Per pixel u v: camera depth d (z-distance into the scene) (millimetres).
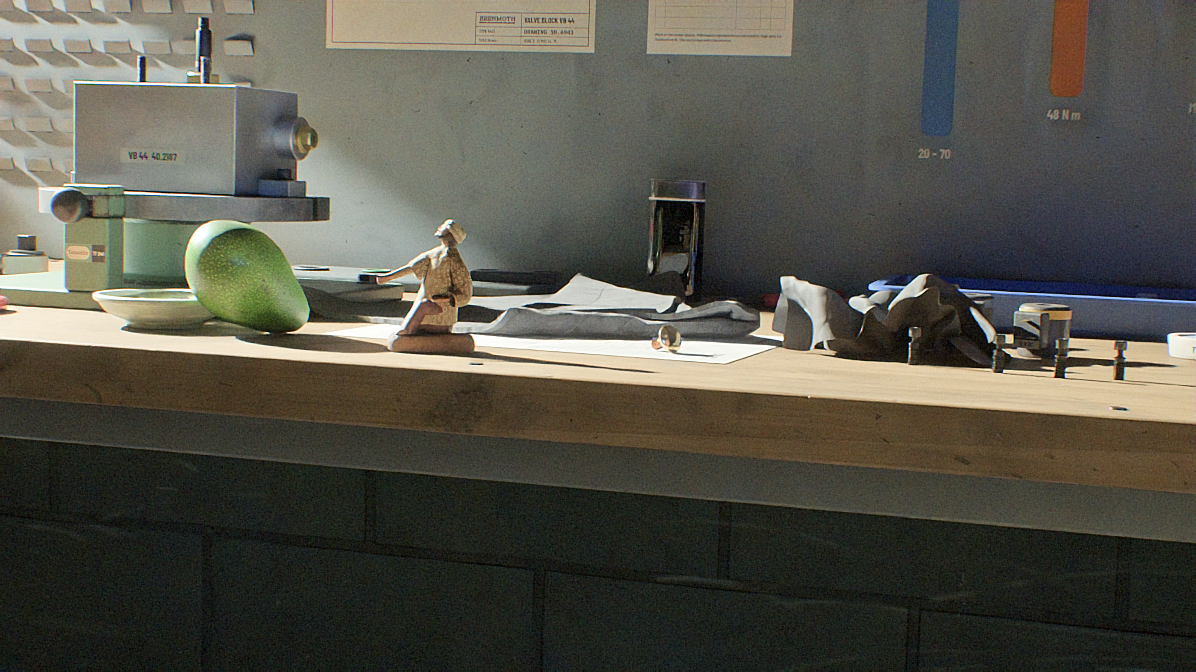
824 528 1738
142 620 1968
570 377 1007
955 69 1642
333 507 1888
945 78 1645
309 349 1103
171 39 1868
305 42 1825
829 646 1748
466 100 1781
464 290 1106
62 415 1149
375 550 1879
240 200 1357
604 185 1748
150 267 1413
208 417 1119
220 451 1118
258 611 1925
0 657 2026
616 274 1753
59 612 1998
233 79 1852
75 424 1147
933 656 1719
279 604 1917
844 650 1744
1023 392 1012
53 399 1104
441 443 1075
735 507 1762
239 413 1068
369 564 1882
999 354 1110
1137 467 921
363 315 1313
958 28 1638
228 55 1851
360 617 1891
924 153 1657
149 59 1878
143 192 1393
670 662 1797
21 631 2014
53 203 1288
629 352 1149
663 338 1150
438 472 1077
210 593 1940
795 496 1016
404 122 1802
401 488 1863
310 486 1893
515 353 1124
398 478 1863
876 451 959
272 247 1163
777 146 1696
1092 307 1401
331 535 1892
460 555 1851
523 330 1229
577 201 1758
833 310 1173
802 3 1676
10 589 2013
